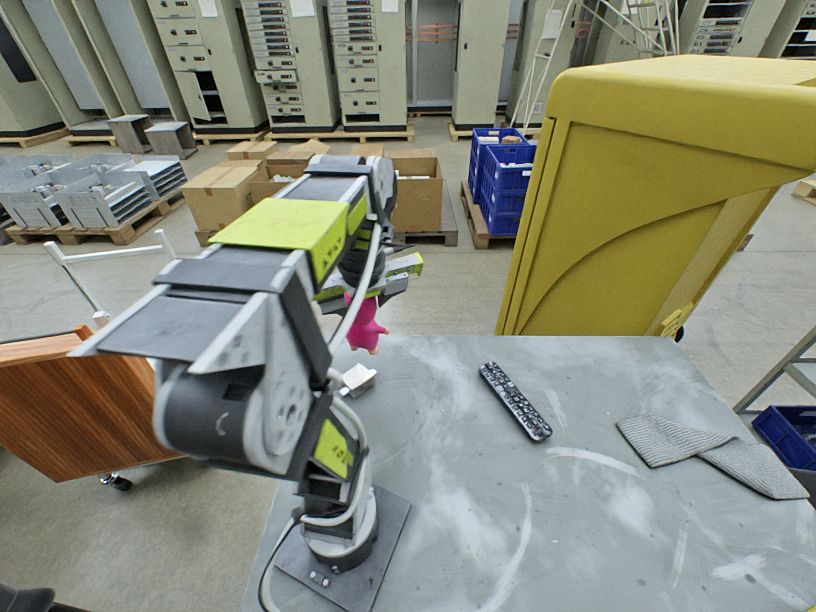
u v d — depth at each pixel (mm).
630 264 1113
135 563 1159
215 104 5641
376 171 329
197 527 1240
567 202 1190
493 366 688
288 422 199
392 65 4894
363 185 296
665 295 1063
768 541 466
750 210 1273
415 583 438
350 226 268
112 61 5172
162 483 1364
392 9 4509
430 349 756
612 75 935
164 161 3568
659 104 871
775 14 4444
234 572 1134
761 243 2741
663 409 628
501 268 2530
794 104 695
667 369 700
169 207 3406
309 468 375
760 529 477
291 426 198
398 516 485
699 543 465
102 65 5002
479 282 2397
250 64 5596
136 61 5242
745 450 551
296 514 389
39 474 1401
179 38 4764
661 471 541
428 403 648
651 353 735
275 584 440
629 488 522
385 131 5459
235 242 209
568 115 1062
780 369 1199
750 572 440
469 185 3412
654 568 445
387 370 712
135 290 2401
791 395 1627
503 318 1670
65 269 1284
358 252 397
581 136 1069
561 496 515
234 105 5265
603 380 682
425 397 658
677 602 419
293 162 2837
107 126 5542
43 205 2790
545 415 623
